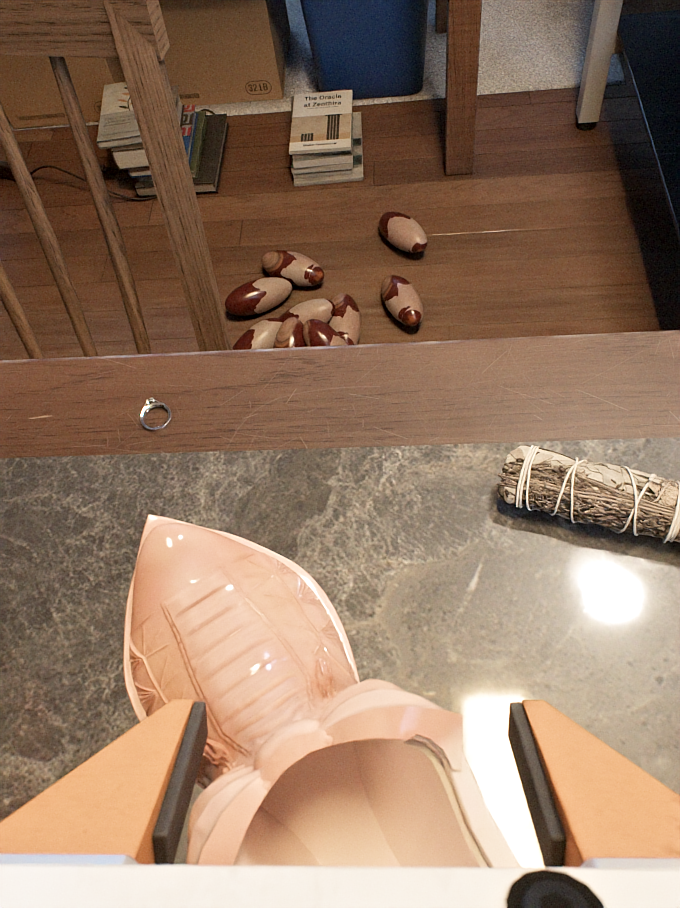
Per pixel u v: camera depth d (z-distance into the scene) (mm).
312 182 1739
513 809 371
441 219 1644
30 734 414
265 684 139
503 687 402
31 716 419
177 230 726
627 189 1633
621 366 504
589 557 434
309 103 1766
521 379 506
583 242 1568
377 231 1645
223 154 1823
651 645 405
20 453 517
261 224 1694
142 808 101
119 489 490
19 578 464
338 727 109
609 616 415
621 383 497
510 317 1485
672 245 1538
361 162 1754
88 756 405
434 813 119
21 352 1570
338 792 143
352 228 1658
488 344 524
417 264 1584
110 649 435
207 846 101
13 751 411
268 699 135
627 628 411
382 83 1839
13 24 613
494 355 519
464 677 406
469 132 1618
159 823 102
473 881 67
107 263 1681
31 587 460
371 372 522
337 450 488
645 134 1718
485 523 451
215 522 470
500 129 1778
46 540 476
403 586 436
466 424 493
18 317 825
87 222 1758
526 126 1774
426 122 1819
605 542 437
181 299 1601
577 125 1748
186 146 1738
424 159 1751
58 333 1587
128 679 158
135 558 463
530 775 111
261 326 1435
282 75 1918
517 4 2025
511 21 1987
